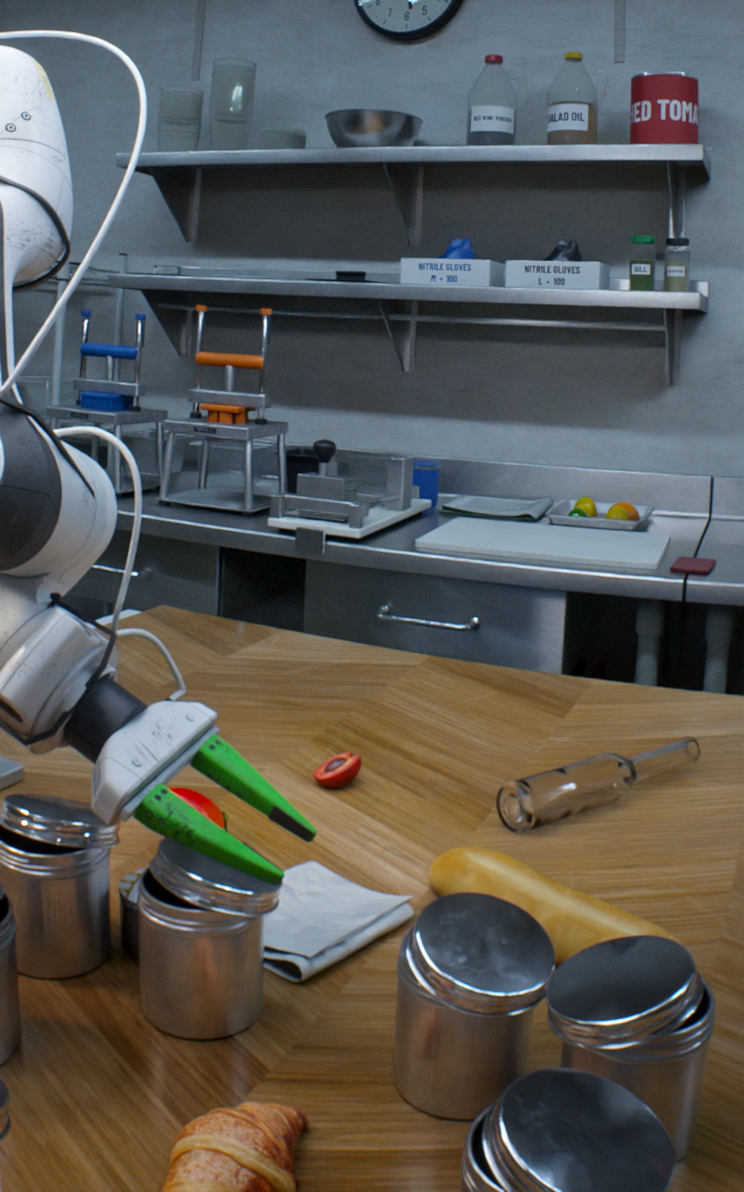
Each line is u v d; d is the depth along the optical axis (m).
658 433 2.452
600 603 2.204
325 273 2.765
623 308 2.512
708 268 2.453
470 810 0.945
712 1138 0.476
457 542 1.946
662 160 2.246
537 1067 0.552
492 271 2.449
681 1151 0.459
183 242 2.937
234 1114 0.447
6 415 0.582
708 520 2.360
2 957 0.520
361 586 1.964
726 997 0.624
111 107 3.071
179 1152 0.423
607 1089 0.402
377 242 2.740
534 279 2.389
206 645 1.436
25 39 3.217
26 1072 0.504
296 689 1.278
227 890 0.578
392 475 2.179
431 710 1.228
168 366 2.913
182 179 2.871
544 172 2.611
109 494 0.686
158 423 2.437
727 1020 0.596
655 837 0.887
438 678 1.354
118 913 0.707
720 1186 0.435
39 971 0.605
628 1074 0.457
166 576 2.107
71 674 0.592
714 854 0.849
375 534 2.053
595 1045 0.462
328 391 2.743
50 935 0.610
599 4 2.607
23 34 0.830
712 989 0.635
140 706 0.611
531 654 1.843
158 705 0.631
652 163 2.487
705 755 1.089
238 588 2.147
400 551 1.907
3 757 0.973
